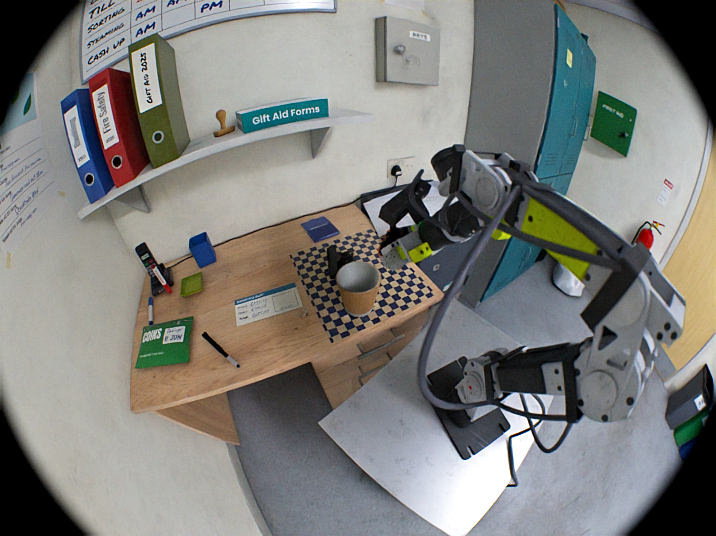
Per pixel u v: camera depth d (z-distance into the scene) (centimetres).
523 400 28.7
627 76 46.0
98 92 19.2
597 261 10.7
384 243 46.7
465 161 25.9
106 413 26.4
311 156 83.1
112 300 47.3
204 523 30.4
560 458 65.8
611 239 12.6
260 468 79.7
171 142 38.7
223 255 79.4
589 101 69.2
